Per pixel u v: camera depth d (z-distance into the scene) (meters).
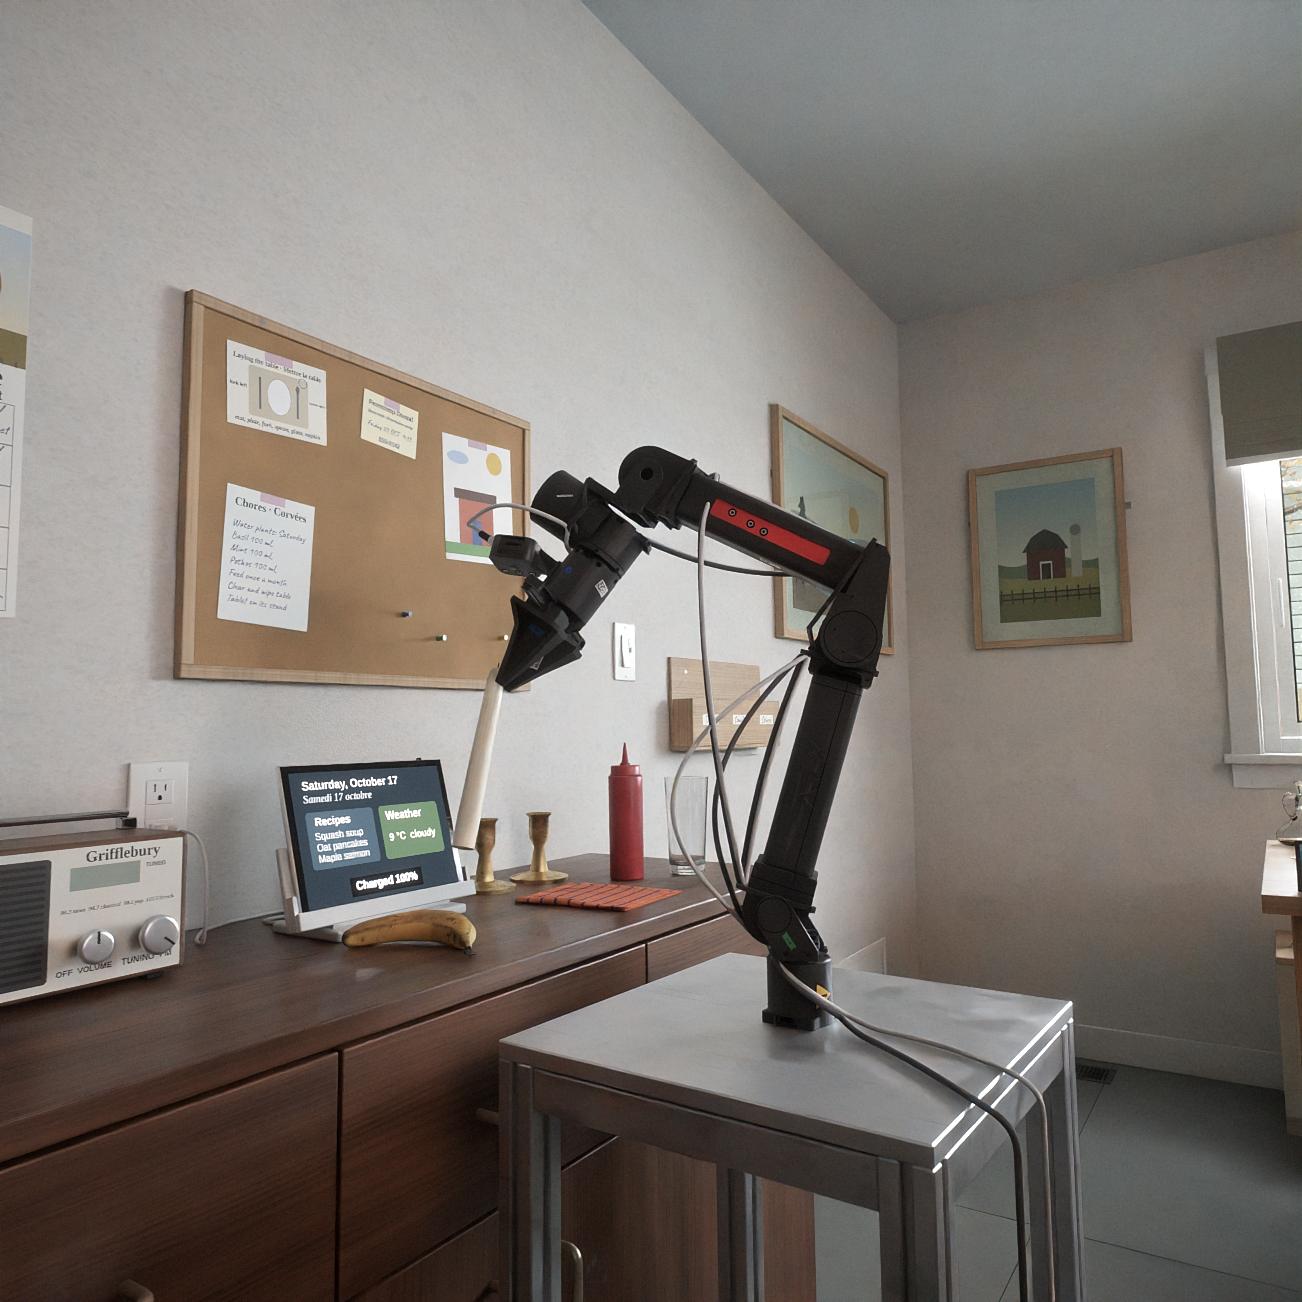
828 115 2.315
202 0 1.226
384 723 1.408
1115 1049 2.986
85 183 1.089
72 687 1.046
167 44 1.183
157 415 1.145
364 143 1.440
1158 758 2.988
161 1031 0.750
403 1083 0.836
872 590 0.892
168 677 1.137
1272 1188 2.180
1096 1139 2.447
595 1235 1.047
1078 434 3.177
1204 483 2.971
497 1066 0.935
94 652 1.068
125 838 0.891
